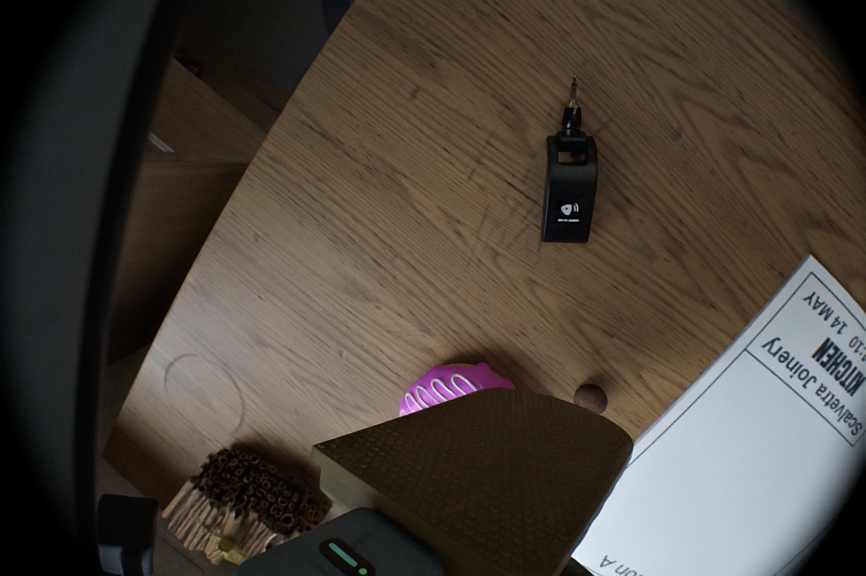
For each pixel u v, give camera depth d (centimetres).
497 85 26.9
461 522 12.1
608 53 25.5
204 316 34.5
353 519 12.3
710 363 29.5
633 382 30.7
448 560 11.7
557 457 17.8
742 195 26.4
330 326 33.0
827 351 27.6
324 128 29.2
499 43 26.3
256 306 33.5
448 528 11.7
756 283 27.7
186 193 42.8
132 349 54.9
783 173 25.6
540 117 27.1
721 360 28.9
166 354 36.2
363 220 30.5
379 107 28.3
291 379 34.8
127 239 38.7
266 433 36.7
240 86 95.6
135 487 41.9
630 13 24.7
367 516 12.6
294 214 31.1
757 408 29.4
